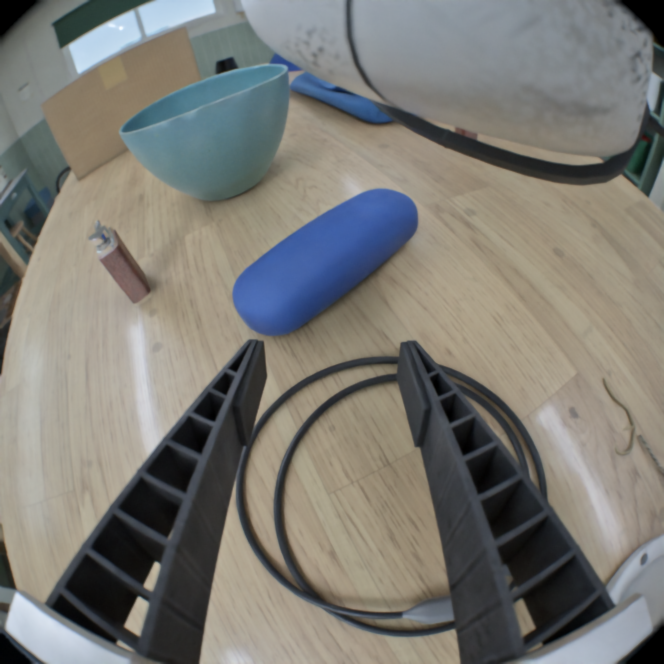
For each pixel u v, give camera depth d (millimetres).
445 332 213
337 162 347
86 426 203
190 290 262
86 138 455
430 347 208
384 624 122
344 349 215
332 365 210
